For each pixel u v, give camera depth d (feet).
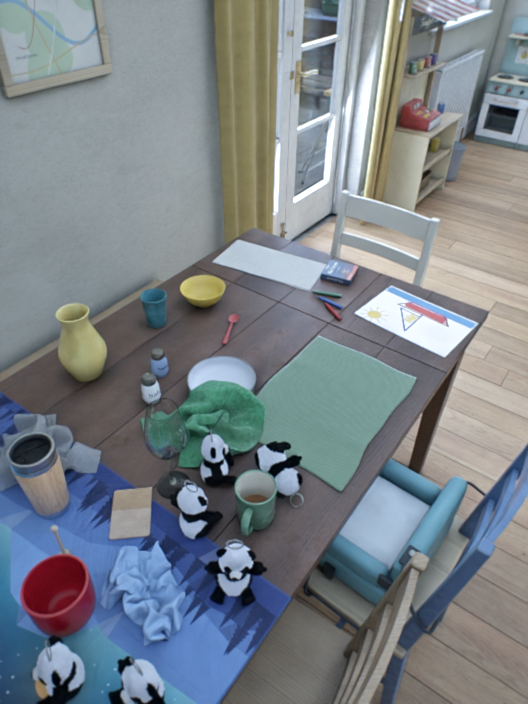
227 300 5.396
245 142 7.422
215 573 3.012
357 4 9.854
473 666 5.095
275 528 3.434
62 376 4.493
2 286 5.662
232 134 7.199
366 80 10.625
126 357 4.695
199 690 2.716
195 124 7.059
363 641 3.346
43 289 6.105
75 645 2.870
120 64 5.782
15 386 4.391
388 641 2.474
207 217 8.023
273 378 4.504
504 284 10.296
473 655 5.170
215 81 7.052
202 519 3.273
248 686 3.615
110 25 5.508
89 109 5.688
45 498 3.289
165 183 7.031
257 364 4.654
